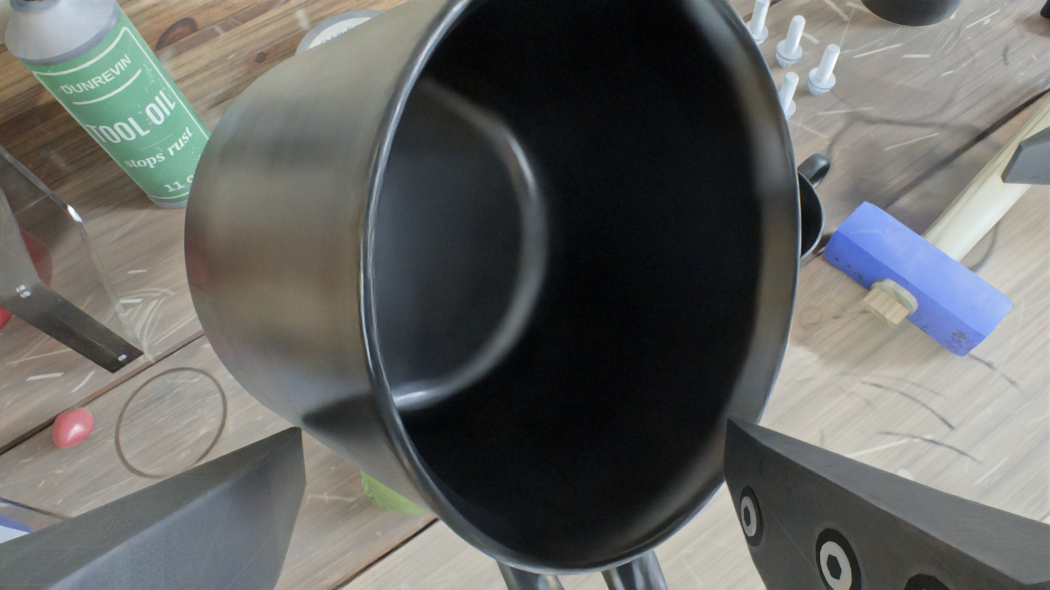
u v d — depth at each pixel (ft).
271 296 0.284
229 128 0.369
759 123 0.382
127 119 1.455
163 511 0.235
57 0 1.268
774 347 0.398
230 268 0.325
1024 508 1.240
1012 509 1.241
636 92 0.416
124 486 1.389
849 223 1.415
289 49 1.910
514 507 0.336
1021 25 1.811
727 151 0.403
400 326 0.468
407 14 0.268
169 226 1.699
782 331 0.399
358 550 1.296
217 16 1.722
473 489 0.355
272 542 0.304
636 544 0.325
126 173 1.795
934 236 1.414
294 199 0.265
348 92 0.256
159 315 1.578
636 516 0.342
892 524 0.224
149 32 1.653
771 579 0.304
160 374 1.501
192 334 1.547
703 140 0.411
